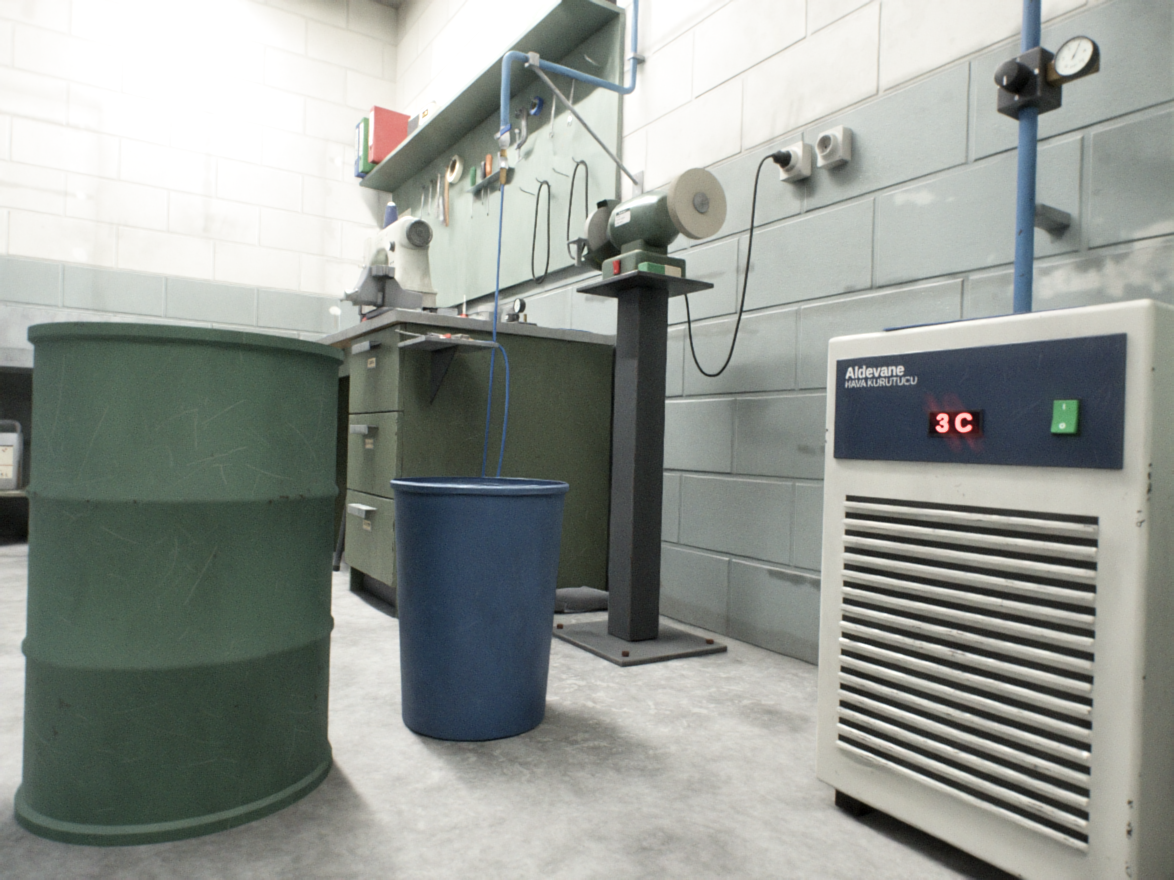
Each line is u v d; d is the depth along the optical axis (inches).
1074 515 30.30
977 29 55.89
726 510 76.76
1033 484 31.66
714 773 44.18
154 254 142.79
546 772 43.64
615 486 73.24
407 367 79.54
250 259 151.57
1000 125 54.27
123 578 34.74
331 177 159.52
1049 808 30.65
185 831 35.31
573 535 90.64
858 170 64.35
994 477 33.04
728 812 39.50
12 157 131.29
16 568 101.65
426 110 135.61
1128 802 28.52
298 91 155.78
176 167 144.45
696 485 80.66
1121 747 28.75
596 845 35.86
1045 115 51.70
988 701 32.81
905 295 60.31
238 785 36.84
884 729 37.03
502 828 37.17
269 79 152.83
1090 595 29.55
